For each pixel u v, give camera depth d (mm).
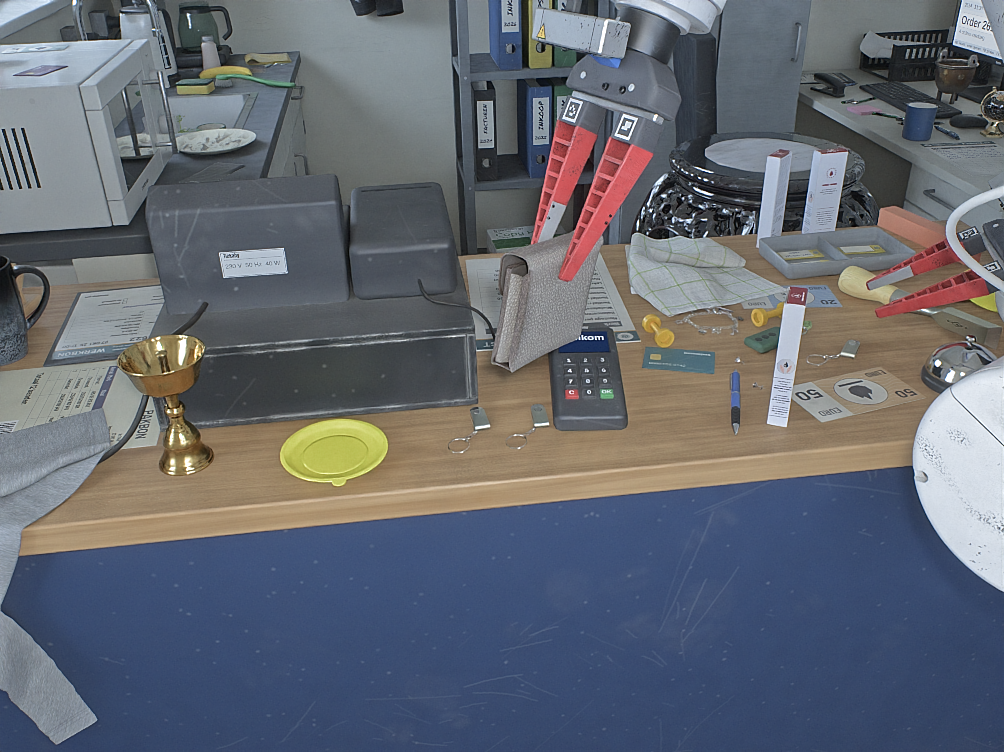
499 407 1038
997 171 2384
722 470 946
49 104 1577
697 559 1019
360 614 995
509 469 933
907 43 3474
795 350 941
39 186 1641
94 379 1116
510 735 1122
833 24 3479
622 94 719
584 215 748
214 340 970
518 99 3377
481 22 3311
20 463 947
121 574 927
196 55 3025
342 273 1031
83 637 960
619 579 1019
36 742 1025
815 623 1095
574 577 1008
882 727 1210
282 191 993
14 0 2493
